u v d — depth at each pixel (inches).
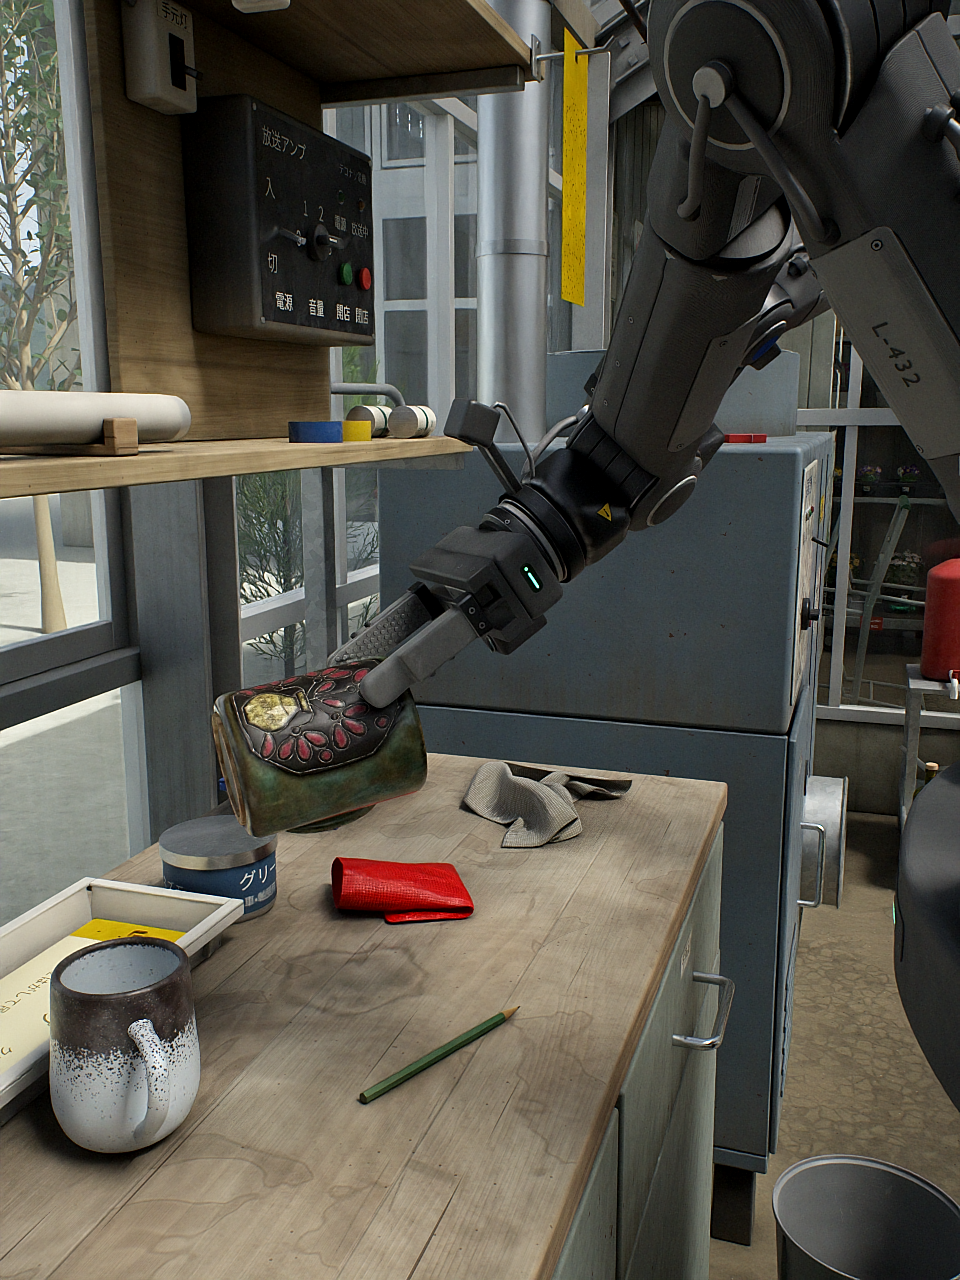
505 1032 31.22
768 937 65.97
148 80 37.60
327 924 37.75
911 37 17.11
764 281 22.00
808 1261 55.57
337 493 83.42
